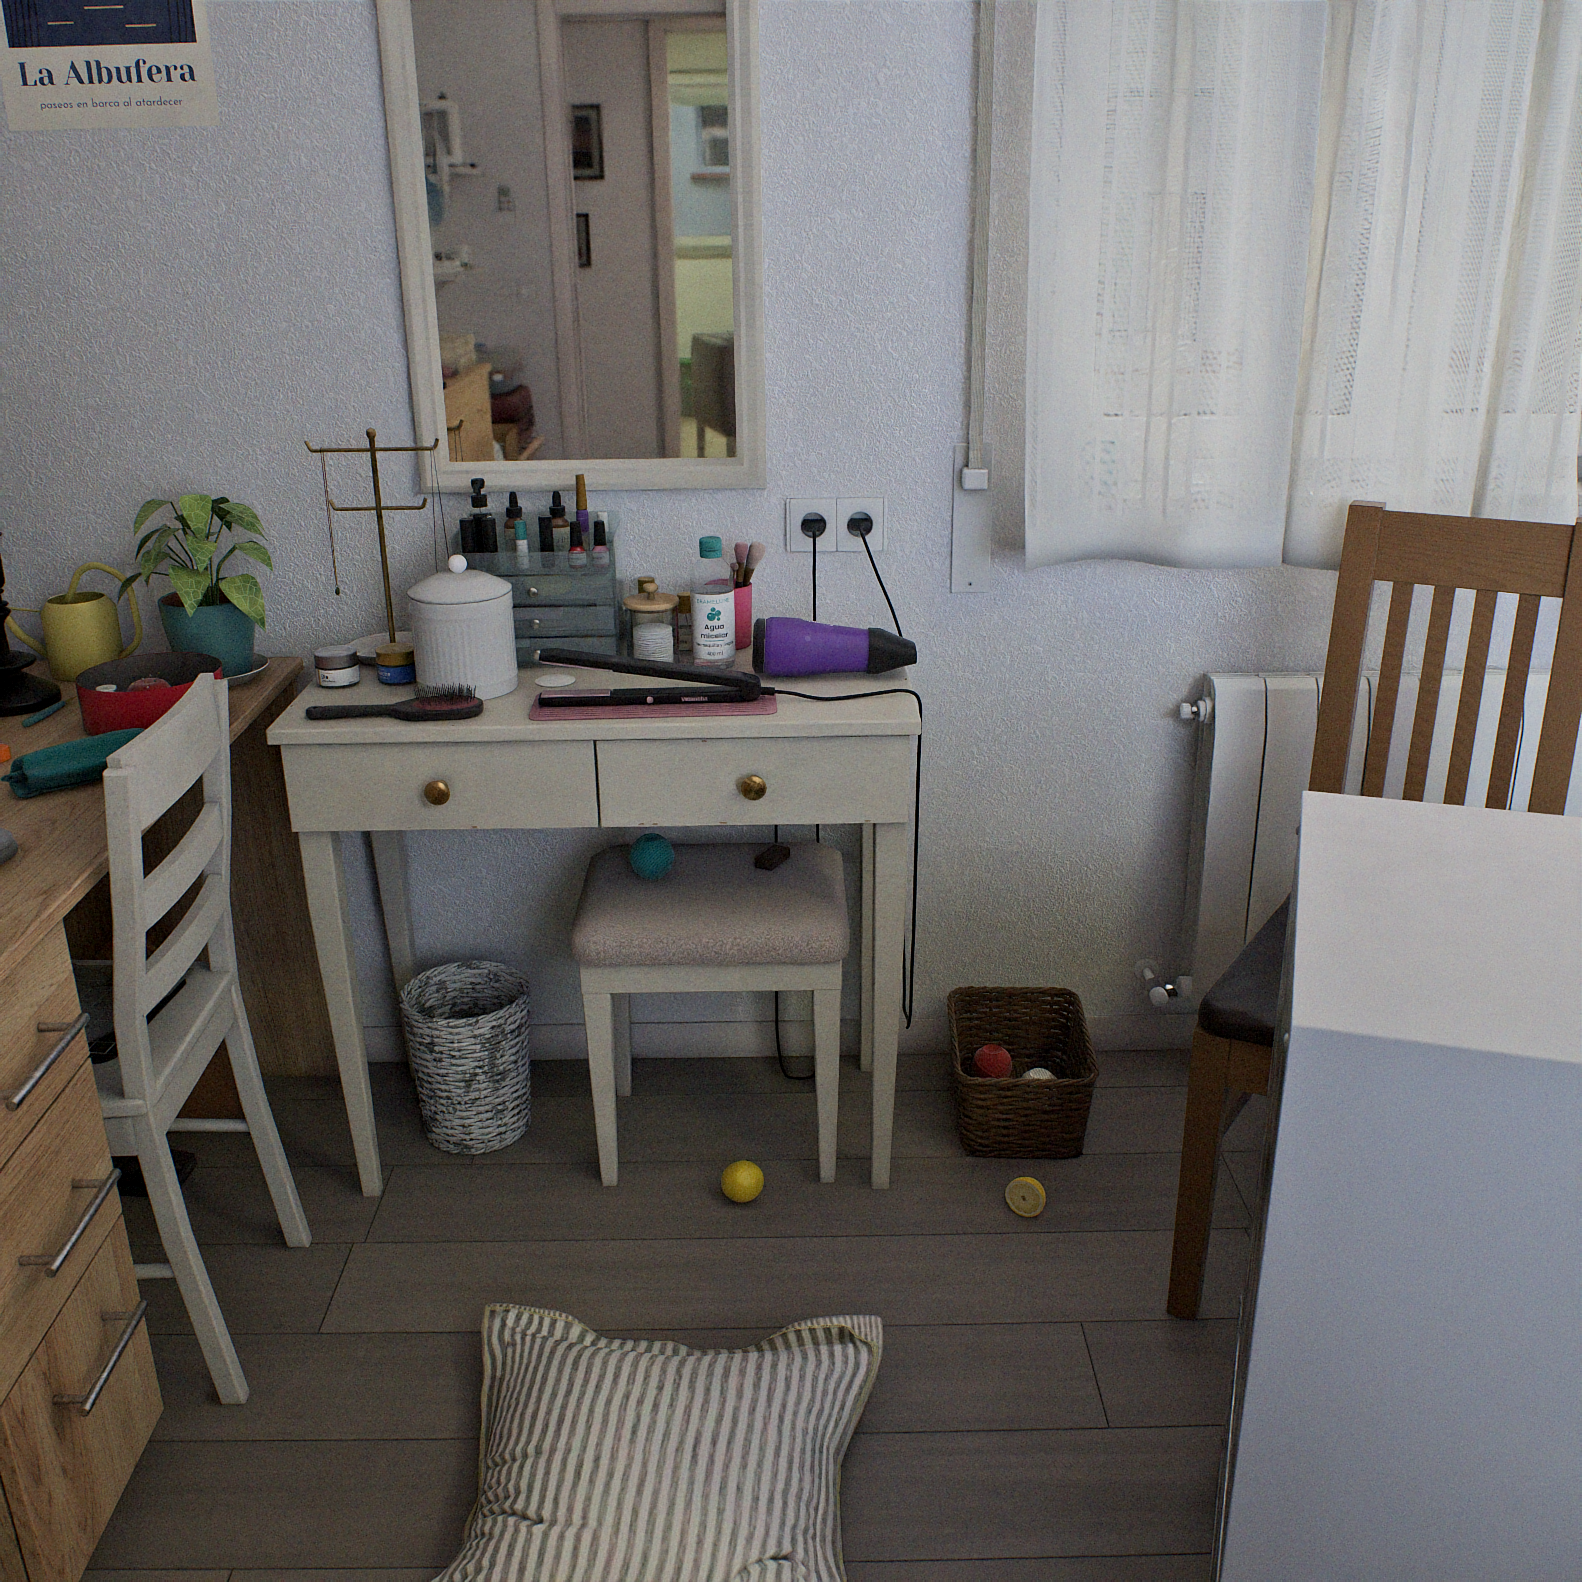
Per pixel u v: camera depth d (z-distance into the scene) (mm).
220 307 2268
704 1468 1659
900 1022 2700
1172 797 2562
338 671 2197
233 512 2206
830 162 2206
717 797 2095
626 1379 1799
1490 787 2108
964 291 2271
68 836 1763
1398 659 2136
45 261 2242
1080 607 2445
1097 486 2281
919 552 2411
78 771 1889
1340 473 2180
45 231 2227
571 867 2597
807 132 2191
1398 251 2076
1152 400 2212
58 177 2200
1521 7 2021
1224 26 1997
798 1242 2244
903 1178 2385
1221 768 2416
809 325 2287
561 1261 2209
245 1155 2461
